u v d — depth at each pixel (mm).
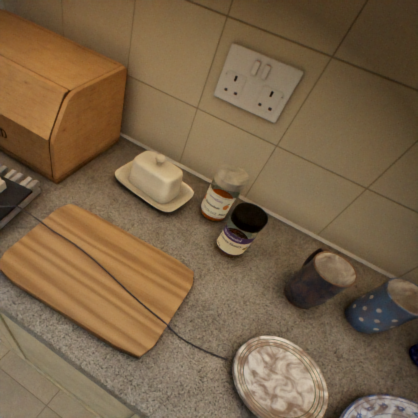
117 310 497
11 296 503
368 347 541
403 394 501
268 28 478
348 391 491
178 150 724
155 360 477
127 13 580
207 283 570
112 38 629
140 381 456
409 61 418
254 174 657
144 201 667
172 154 741
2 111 596
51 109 554
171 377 466
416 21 391
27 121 580
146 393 448
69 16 649
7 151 679
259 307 556
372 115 479
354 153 528
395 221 564
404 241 579
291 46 478
